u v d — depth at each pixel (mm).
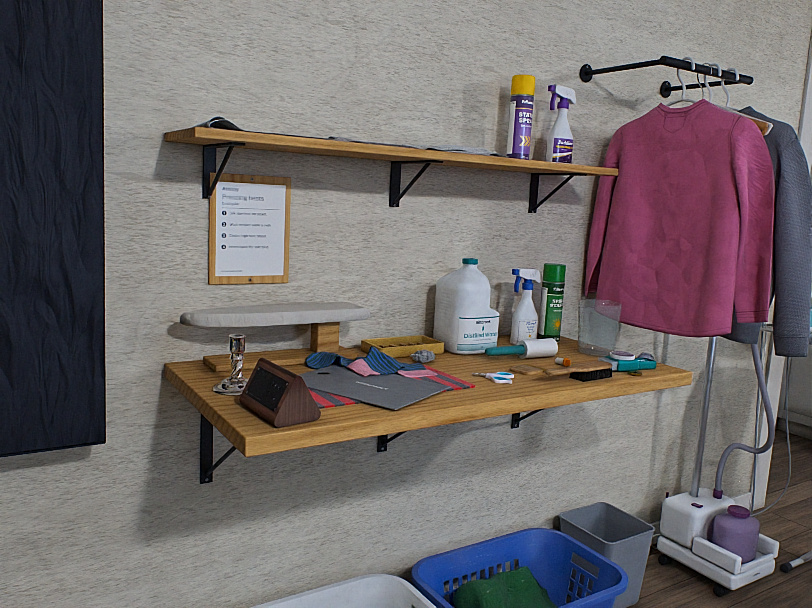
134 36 1465
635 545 2245
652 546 2678
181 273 1594
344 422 1254
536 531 2234
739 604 2358
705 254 1906
